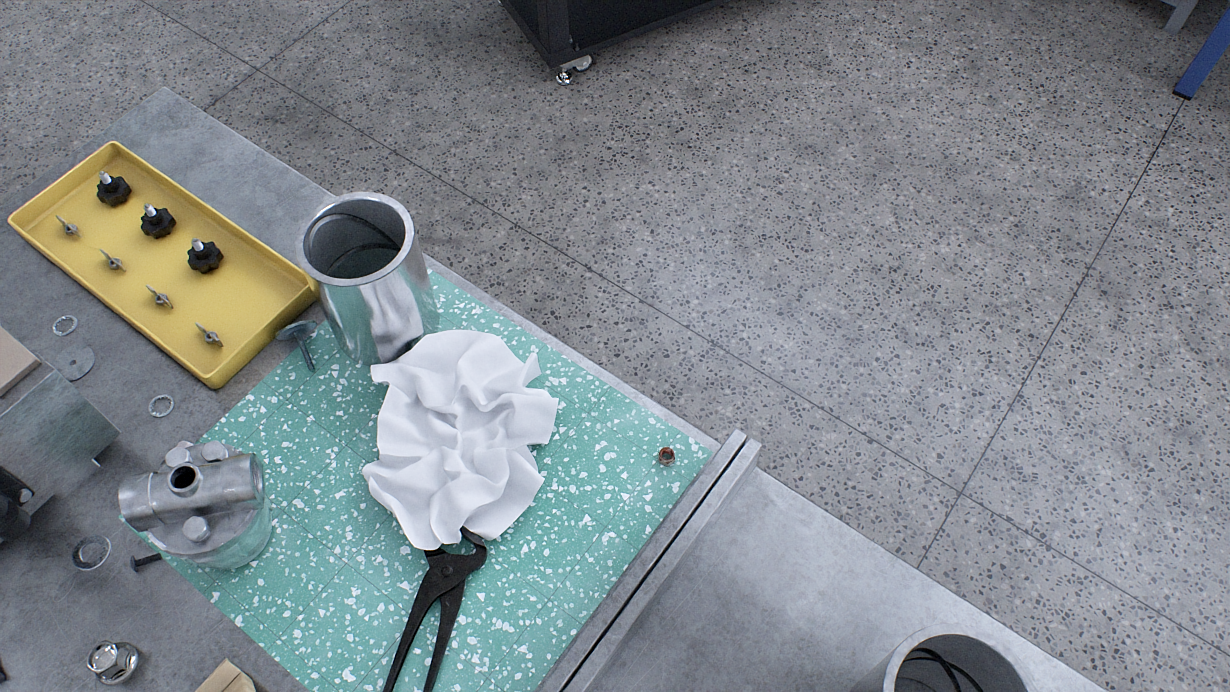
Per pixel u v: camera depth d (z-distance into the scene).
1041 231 1.949
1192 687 1.462
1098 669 1.479
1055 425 1.710
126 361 0.812
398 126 2.129
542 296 1.875
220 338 0.820
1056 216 1.970
